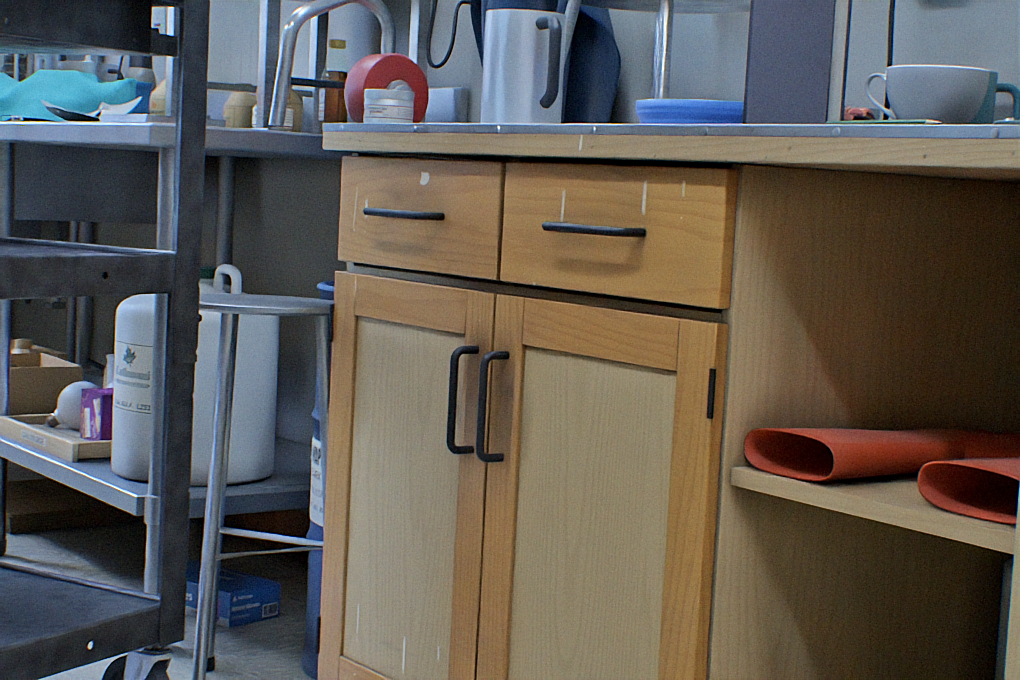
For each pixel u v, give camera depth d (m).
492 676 2.011
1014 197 1.947
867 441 1.673
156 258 2.226
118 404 2.952
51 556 3.432
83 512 3.722
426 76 3.035
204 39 2.262
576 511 1.888
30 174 3.415
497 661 2.002
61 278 2.082
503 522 1.988
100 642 2.207
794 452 1.760
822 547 1.820
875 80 2.279
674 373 1.755
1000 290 1.951
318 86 2.915
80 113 3.071
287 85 2.520
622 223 1.811
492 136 1.960
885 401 1.854
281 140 2.811
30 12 2.066
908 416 1.880
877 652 1.892
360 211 2.235
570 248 1.883
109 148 3.430
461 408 2.064
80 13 2.138
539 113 2.159
